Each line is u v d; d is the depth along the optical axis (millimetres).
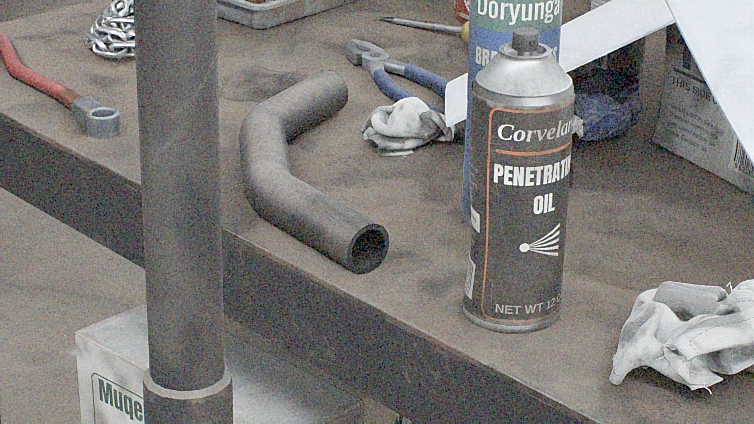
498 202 1128
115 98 1541
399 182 1386
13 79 1580
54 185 1475
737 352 1091
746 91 1236
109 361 1732
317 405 1638
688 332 1055
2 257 2782
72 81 1577
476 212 1147
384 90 1554
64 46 1662
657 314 1100
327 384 1672
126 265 2763
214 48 666
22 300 2651
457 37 1703
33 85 1550
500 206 1128
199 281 697
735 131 1213
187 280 695
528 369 1121
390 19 1735
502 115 1103
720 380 1069
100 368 1747
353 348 1229
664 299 1117
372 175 1397
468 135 1288
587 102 1457
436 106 1536
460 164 1420
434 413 1182
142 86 667
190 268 693
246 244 1289
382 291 1216
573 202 1356
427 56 1652
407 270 1246
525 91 1098
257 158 1333
